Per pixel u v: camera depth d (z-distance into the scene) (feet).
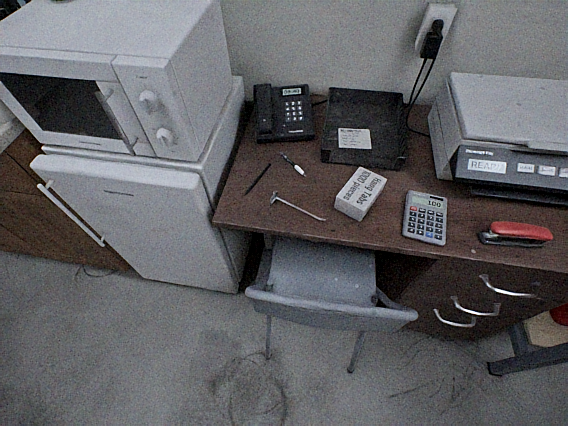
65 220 3.433
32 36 2.086
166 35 2.048
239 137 3.543
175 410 3.865
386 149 3.015
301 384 3.998
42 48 1.999
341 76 3.389
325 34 3.055
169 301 4.687
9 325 4.533
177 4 2.336
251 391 3.966
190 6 2.309
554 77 2.995
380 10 2.796
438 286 2.963
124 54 1.928
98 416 3.847
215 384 4.022
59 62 1.942
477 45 2.888
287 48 3.241
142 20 2.190
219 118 2.916
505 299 2.930
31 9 2.347
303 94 3.224
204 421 3.790
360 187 2.548
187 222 2.949
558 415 3.743
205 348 4.283
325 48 3.169
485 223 2.506
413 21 2.821
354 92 3.335
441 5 2.630
